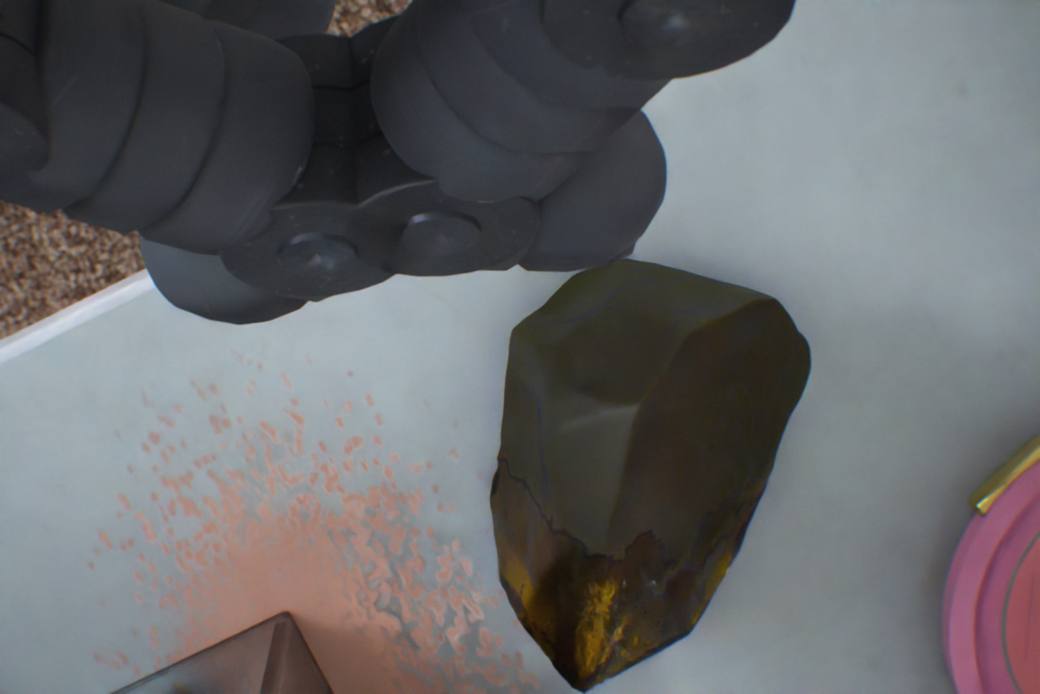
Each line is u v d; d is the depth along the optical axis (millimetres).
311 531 325
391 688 330
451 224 164
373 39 166
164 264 175
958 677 321
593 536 293
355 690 330
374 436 323
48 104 149
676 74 146
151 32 155
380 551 326
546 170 158
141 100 153
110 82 151
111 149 153
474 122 153
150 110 153
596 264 176
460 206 163
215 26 162
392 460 323
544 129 152
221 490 324
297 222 163
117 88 151
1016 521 319
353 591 327
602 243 171
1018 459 318
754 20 141
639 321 295
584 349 297
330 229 165
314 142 163
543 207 168
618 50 143
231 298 175
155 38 155
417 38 154
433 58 152
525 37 145
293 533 325
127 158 154
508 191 160
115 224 162
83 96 150
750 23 141
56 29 149
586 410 290
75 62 150
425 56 153
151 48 154
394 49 157
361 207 162
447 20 150
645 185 170
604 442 289
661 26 140
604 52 143
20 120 146
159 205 158
